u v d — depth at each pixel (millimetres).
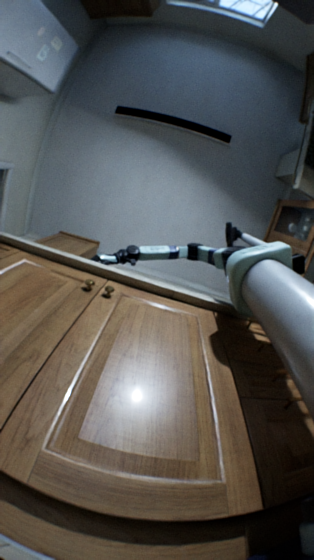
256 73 1572
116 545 83
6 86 768
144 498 160
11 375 270
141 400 341
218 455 257
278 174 2036
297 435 301
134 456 229
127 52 1529
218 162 2126
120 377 379
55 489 129
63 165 2177
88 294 630
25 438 182
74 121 1954
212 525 141
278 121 1839
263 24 792
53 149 2090
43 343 378
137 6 726
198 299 797
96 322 517
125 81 1744
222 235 2437
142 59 1592
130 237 2496
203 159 2124
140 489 174
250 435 303
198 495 175
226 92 1759
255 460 245
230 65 1566
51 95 1589
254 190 2215
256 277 510
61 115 1908
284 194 2186
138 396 348
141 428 283
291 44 915
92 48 1450
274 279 440
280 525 109
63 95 1768
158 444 260
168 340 549
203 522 149
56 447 199
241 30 1047
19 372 285
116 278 781
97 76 1692
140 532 120
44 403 256
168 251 1093
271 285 433
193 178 2214
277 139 1940
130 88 1790
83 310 548
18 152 1668
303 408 386
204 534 122
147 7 752
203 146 2065
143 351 477
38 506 107
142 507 144
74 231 2489
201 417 338
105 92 1805
